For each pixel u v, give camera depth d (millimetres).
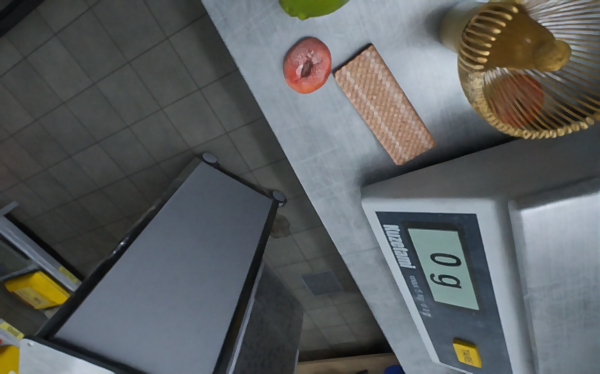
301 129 245
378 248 306
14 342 1518
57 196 1613
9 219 1777
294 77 210
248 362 1269
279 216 1472
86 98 1264
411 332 373
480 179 197
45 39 1150
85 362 607
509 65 127
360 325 1867
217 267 933
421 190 214
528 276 183
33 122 1370
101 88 1229
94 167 1466
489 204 181
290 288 1764
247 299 904
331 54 211
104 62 1167
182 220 989
